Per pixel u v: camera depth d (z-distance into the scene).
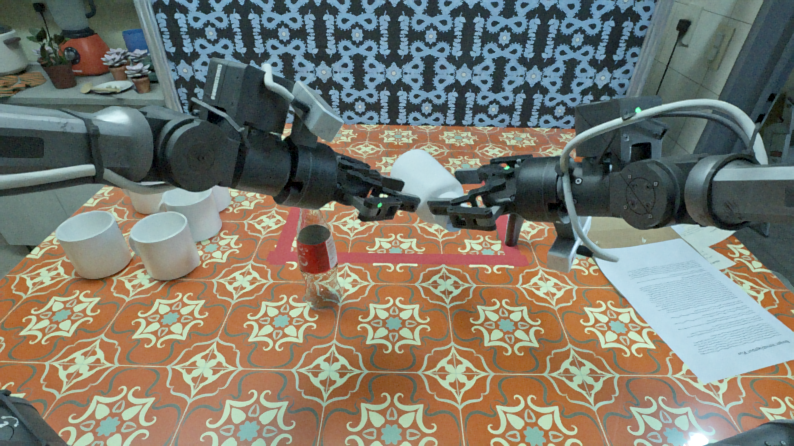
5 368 0.565
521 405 0.536
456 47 1.133
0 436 0.295
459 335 0.626
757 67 1.157
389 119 1.260
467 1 1.065
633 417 0.524
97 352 0.590
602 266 0.747
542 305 0.678
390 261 0.760
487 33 1.111
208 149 0.333
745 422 0.518
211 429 0.504
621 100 0.366
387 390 0.551
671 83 1.476
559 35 1.111
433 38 1.120
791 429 0.311
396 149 1.135
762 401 0.542
